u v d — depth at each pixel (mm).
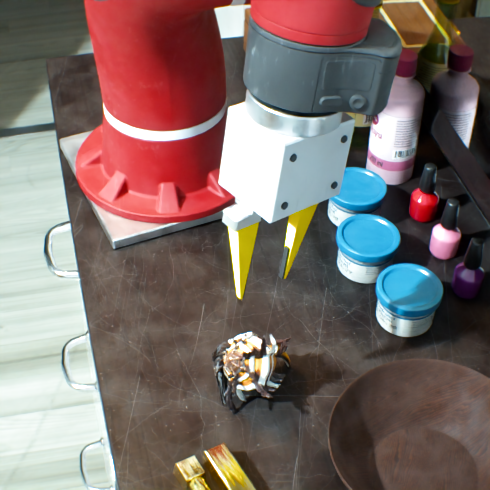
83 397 1882
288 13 611
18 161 2457
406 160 1089
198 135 1012
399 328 920
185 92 968
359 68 639
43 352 1968
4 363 1941
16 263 2167
